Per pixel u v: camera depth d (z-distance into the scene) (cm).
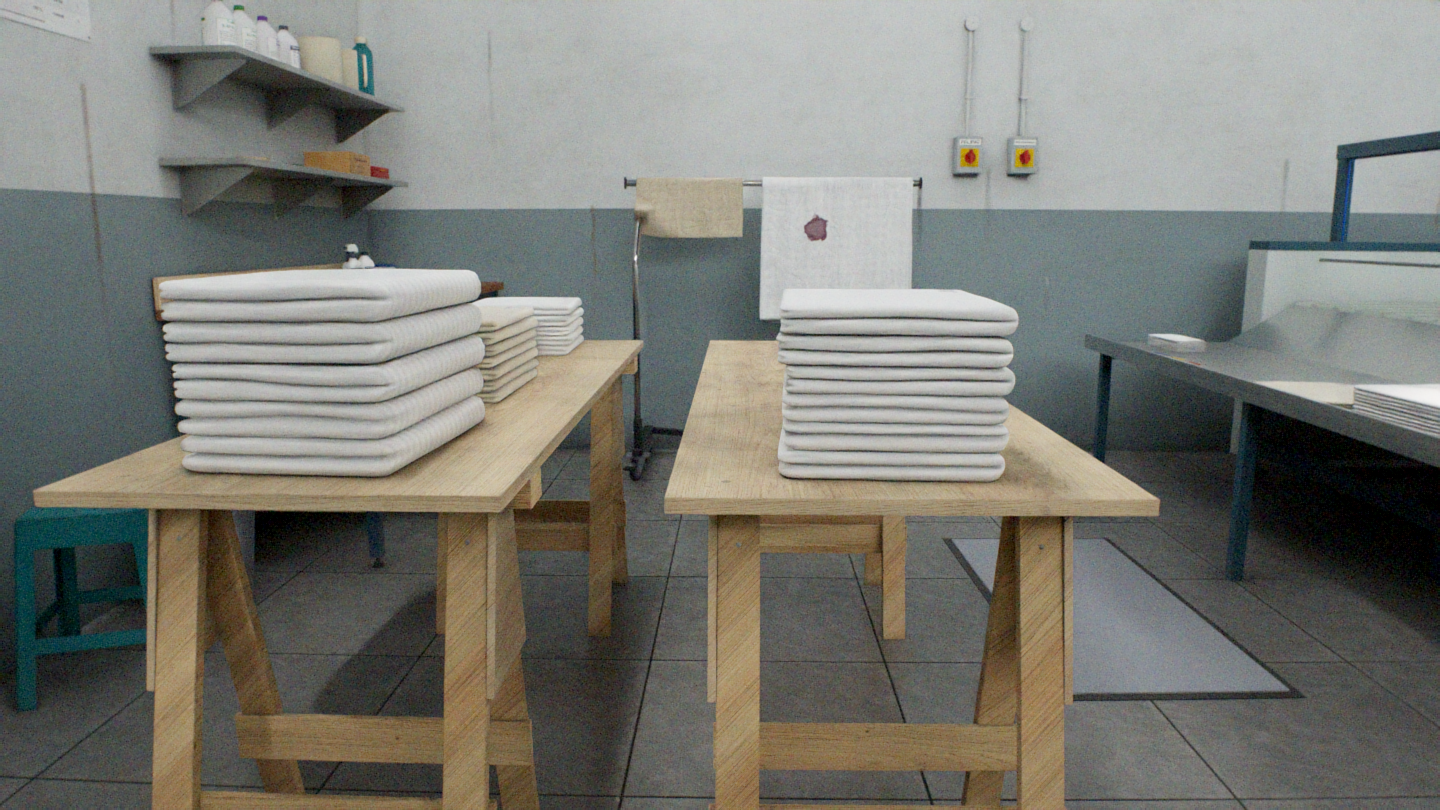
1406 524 350.2
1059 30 437.6
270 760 158.8
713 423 157.9
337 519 357.9
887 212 414.1
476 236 461.0
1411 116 440.3
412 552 321.6
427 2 441.8
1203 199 449.8
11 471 231.2
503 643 134.7
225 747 197.3
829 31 440.2
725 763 128.6
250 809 131.7
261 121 355.1
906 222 414.6
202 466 123.2
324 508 114.9
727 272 461.4
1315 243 401.5
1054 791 127.3
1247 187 448.3
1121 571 300.5
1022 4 435.9
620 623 263.4
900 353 118.1
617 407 259.6
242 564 144.0
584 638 253.5
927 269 459.0
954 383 118.2
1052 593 129.1
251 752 155.2
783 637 254.3
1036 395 468.8
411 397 128.2
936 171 450.5
